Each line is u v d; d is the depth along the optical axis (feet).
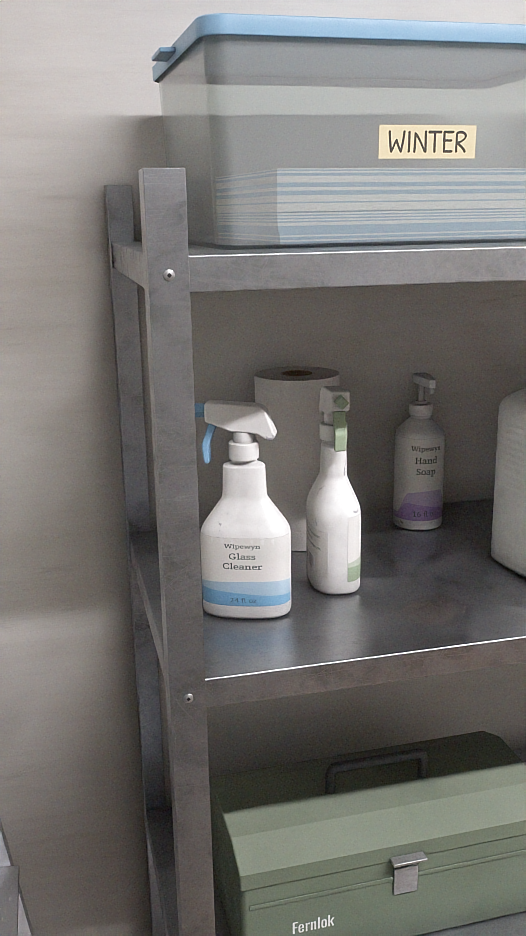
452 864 3.742
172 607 2.776
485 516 4.358
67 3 3.593
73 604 4.271
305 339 4.196
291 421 3.785
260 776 4.002
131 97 3.742
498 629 3.186
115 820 4.636
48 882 4.639
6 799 4.458
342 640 3.125
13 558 4.143
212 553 3.245
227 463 3.217
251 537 3.201
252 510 3.210
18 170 3.713
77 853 4.634
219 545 3.225
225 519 3.218
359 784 3.929
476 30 2.759
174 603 2.774
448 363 4.399
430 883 3.741
